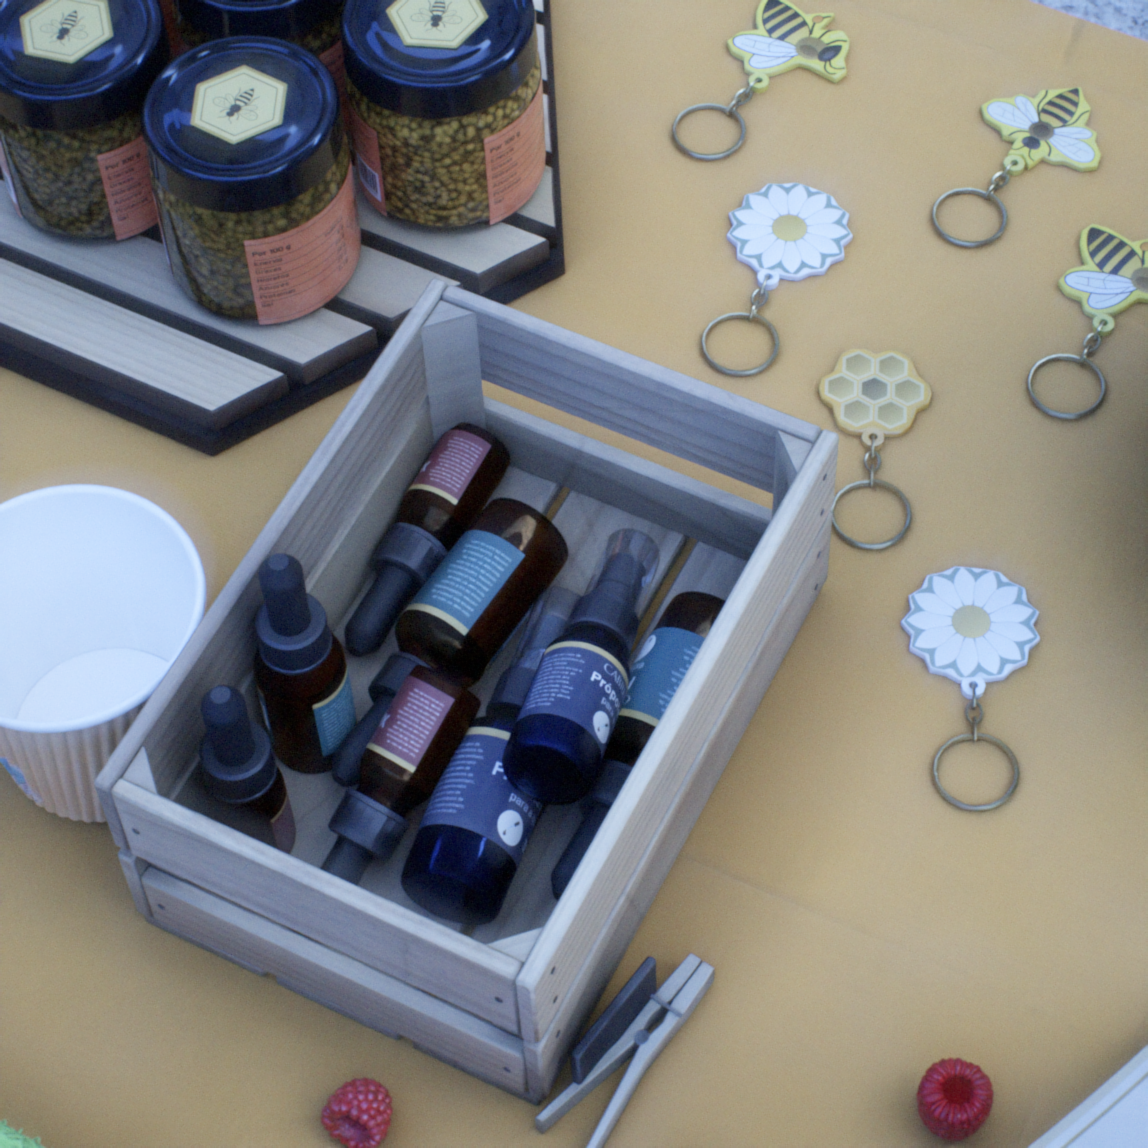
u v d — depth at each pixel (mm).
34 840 898
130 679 922
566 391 915
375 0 965
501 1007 792
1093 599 940
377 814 861
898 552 952
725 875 885
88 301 994
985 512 960
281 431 986
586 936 806
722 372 996
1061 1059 848
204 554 958
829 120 1062
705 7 1097
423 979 804
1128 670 924
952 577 942
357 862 864
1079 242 1026
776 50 1079
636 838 818
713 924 876
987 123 1059
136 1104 846
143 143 974
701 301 1014
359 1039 857
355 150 998
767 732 914
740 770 906
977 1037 852
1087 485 966
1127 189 1040
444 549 930
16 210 1012
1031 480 967
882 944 871
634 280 1020
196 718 848
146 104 938
